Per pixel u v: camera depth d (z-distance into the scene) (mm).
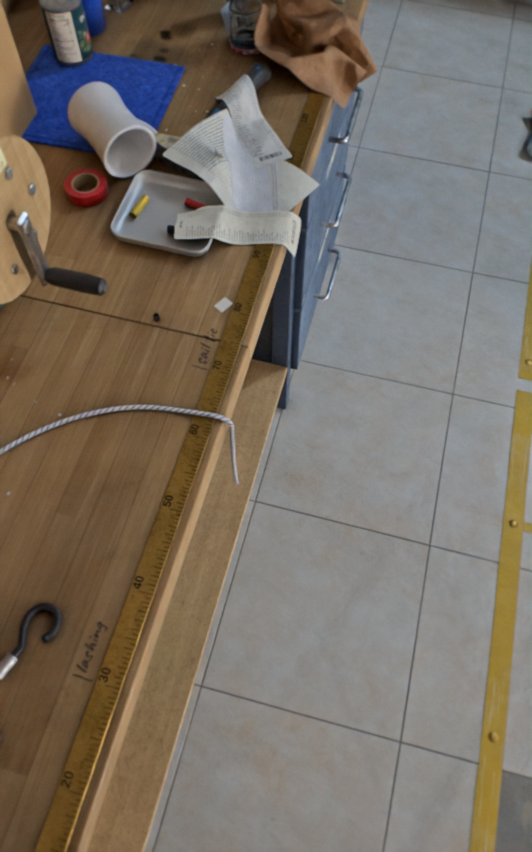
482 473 1831
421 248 2203
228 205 1053
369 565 1705
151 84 1197
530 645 1624
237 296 986
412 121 2487
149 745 1309
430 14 2798
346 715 1543
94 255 1018
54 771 697
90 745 707
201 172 1051
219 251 1028
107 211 1060
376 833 1437
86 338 948
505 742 1524
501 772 1495
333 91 1205
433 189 2328
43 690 733
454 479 1821
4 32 1021
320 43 1216
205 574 1465
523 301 2109
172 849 1416
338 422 1895
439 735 1528
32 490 840
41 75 1203
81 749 705
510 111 2524
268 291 1000
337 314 2072
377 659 1601
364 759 1503
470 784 1484
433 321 2066
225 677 1575
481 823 1449
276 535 1736
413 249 2201
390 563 1709
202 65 1231
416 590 1679
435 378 1970
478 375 1978
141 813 1256
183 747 1507
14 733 713
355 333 2040
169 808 1451
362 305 2090
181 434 880
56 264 1008
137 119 1119
